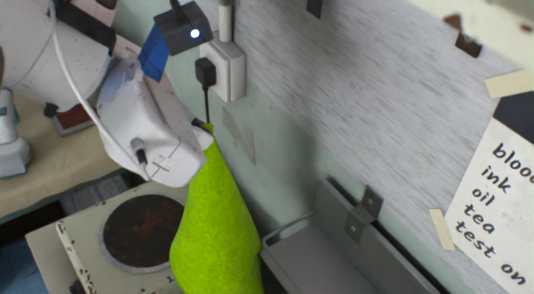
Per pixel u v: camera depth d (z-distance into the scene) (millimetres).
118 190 1593
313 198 795
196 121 530
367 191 657
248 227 659
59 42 358
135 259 854
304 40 651
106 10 429
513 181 459
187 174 429
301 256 731
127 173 1968
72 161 1016
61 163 1011
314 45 637
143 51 463
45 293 1373
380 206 647
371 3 525
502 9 199
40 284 1390
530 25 191
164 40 437
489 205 494
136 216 917
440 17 224
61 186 1007
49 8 383
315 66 653
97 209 943
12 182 974
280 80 741
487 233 510
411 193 588
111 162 1042
